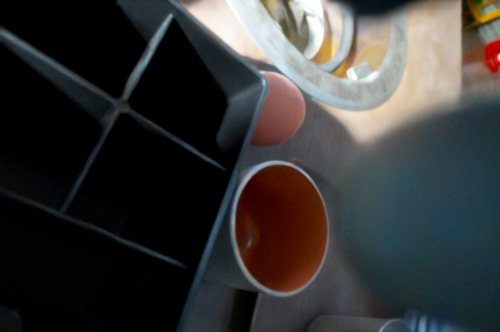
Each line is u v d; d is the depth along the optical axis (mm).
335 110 372
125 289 162
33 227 179
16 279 171
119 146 156
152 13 141
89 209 197
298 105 246
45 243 181
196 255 128
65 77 113
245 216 273
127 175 194
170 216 165
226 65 157
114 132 143
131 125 131
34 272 176
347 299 334
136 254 134
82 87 116
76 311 186
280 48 327
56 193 153
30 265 176
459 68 635
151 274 149
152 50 132
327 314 313
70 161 192
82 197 196
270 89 234
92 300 188
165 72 173
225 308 251
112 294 171
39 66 112
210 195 144
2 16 124
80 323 172
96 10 148
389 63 460
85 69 189
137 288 153
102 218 201
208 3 283
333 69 466
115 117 119
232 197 174
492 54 3204
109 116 127
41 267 179
